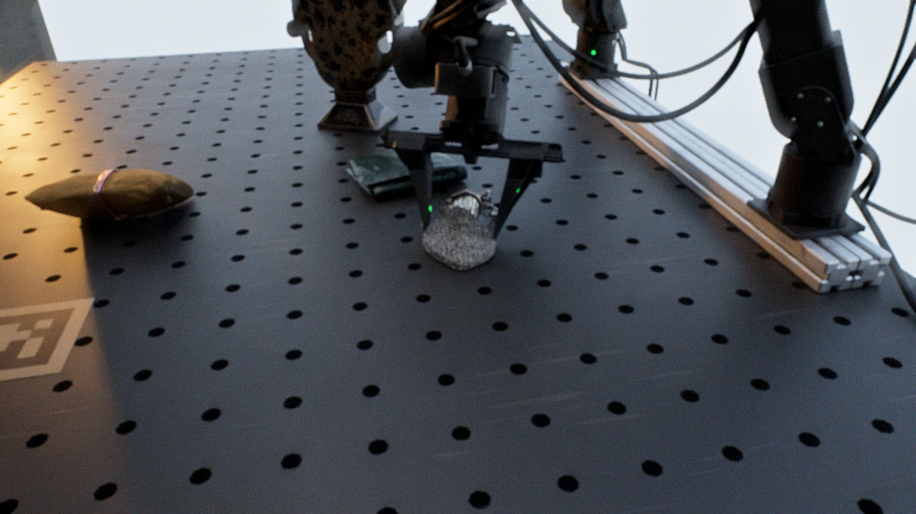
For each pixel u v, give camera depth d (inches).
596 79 38.35
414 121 35.91
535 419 16.60
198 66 46.68
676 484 14.58
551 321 19.89
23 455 15.53
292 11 32.99
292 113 37.34
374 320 20.04
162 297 21.43
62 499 14.42
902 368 17.85
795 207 21.79
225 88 41.83
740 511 13.95
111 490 14.94
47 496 14.50
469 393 17.20
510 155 23.00
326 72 34.07
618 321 19.85
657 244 23.88
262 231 25.09
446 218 24.26
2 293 21.57
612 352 18.58
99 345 19.13
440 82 20.97
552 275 22.14
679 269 22.38
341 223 25.59
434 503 14.22
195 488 14.64
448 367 18.10
